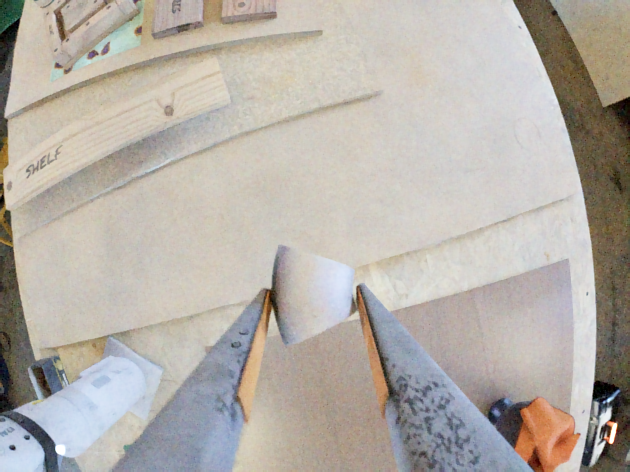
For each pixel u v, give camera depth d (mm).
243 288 470
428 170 489
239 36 455
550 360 502
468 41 502
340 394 482
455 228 488
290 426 476
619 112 1583
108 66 443
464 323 495
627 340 1535
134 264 463
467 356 494
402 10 498
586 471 1498
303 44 475
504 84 503
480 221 491
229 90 467
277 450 474
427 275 496
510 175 497
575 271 512
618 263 1541
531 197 498
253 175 476
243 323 121
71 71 437
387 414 82
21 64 432
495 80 502
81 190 450
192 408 75
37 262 451
